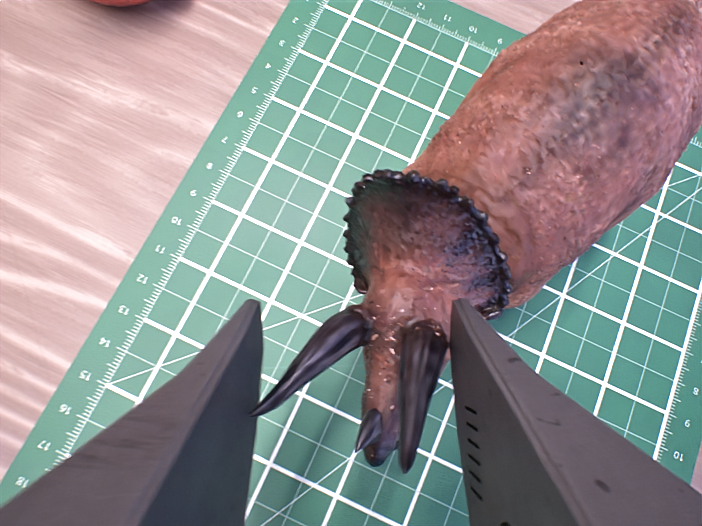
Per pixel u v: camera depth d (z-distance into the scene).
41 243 0.178
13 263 0.176
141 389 0.167
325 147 0.193
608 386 0.179
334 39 0.205
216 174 0.187
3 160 0.185
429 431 0.171
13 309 0.172
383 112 0.199
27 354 0.169
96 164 0.187
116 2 0.188
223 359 0.079
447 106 0.202
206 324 0.174
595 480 0.054
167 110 0.194
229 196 0.186
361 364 0.175
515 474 0.066
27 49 0.196
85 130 0.190
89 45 0.199
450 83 0.205
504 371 0.074
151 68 0.198
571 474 0.055
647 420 0.177
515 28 0.216
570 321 0.184
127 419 0.064
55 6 0.202
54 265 0.177
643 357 0.183
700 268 0.193
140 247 0.181
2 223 0.179
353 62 0.204
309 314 0.177
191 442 0.064
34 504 0.052
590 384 0.179
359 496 0.164
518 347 0.180
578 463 0.056
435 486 0.167
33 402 0.166
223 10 0.207
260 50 0.202
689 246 0.195
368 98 0.200
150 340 0.171
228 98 0.198
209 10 0.207
